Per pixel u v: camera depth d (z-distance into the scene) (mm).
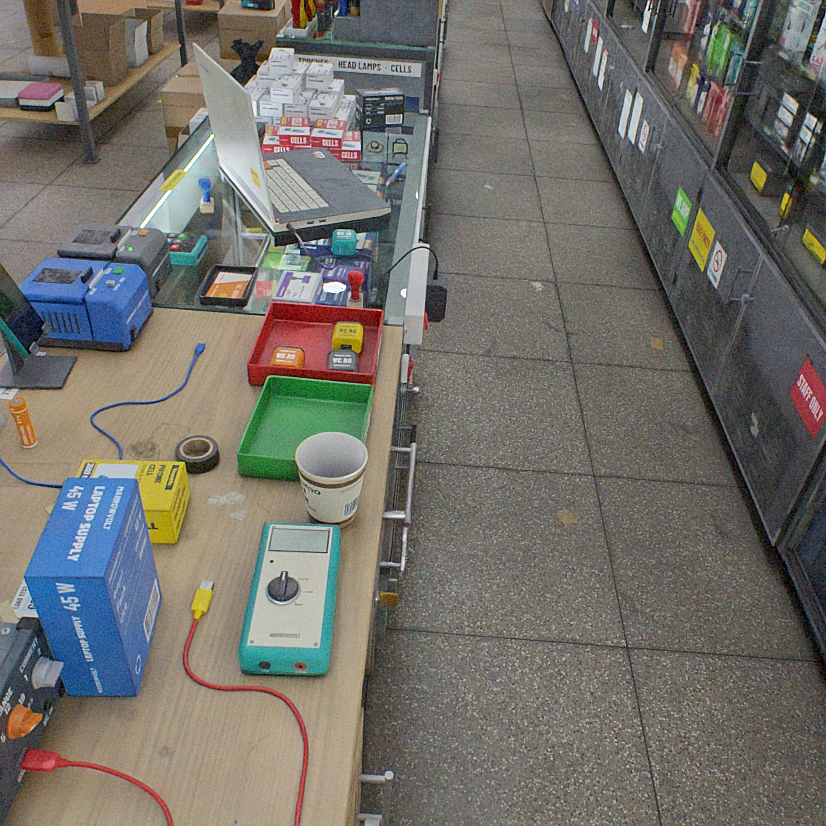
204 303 1210
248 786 626
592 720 1677
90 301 1050
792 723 1697
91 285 1076
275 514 868
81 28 4197
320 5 2403
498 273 3290
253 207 1442
